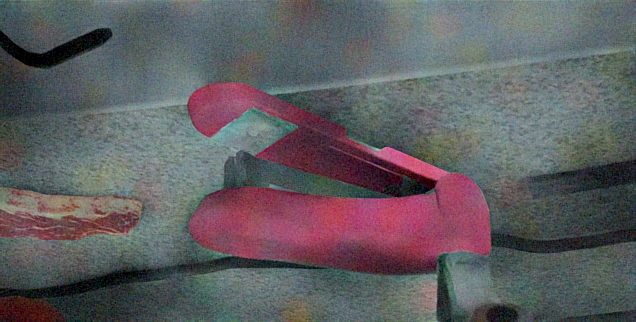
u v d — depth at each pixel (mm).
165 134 410
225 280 528
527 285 532
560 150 419
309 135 390
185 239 489
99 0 337
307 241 364
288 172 380
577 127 405
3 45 289
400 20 345
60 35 352
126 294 550
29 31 351
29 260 518
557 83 380
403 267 404
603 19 345
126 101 386
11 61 365
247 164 368
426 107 393
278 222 352
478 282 244
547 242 476
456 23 347
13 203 444
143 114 398
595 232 482
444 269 251
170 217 470
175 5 339
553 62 369
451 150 418
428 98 388
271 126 383
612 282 532
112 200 450
